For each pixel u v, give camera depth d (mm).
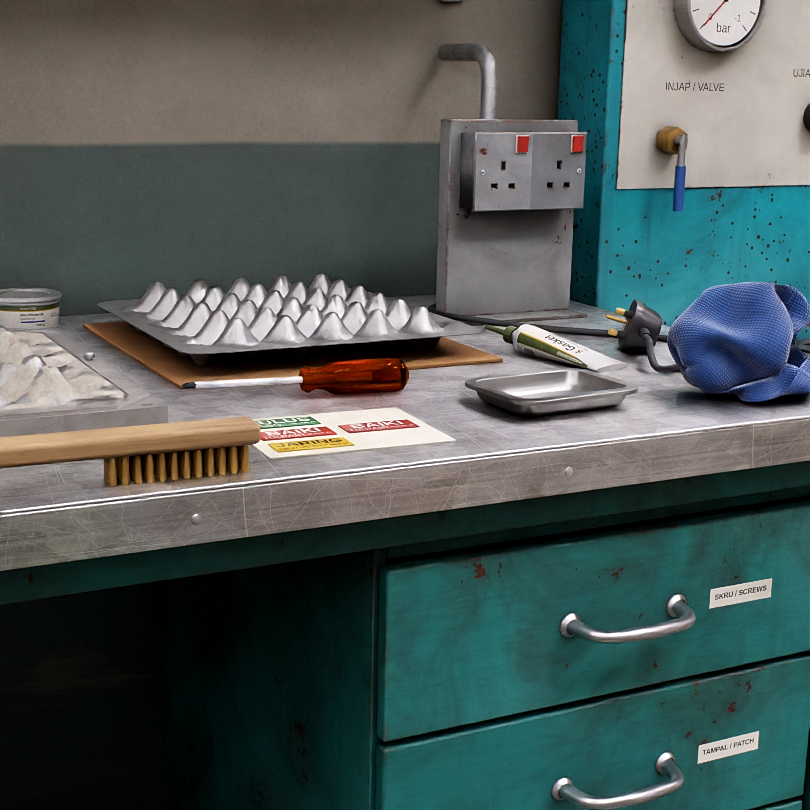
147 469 950
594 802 1181
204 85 1607
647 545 1194
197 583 1498
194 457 971
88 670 1697
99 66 1548
